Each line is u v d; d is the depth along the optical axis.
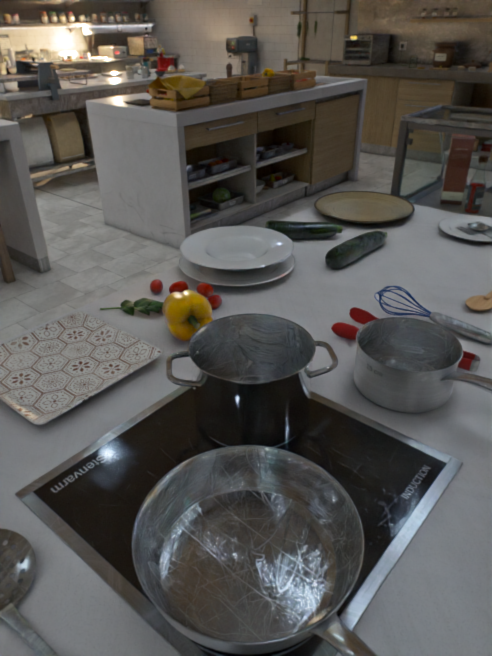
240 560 0.582
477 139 5.628
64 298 3.148
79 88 4.849
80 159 5.234
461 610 0.541
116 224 4.174
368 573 0.573
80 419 0.801
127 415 0.808
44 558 0.597
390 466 0.707
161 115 3.360
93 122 3.843
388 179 5.311
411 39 5.984
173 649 0.510
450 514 0.643
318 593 0.549
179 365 0.921
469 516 0.640
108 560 0.590
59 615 0.541
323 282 1.200
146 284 1.202
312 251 1.358
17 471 0.711
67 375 0.886
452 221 1.493
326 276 1.227
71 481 0.690
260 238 1.295
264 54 7.293
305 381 0.714
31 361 0.924
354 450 0.733
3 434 0.775
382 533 0.616
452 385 0.810
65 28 7.518
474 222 1.482
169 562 0.581
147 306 1.080
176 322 0.945
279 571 0.570
